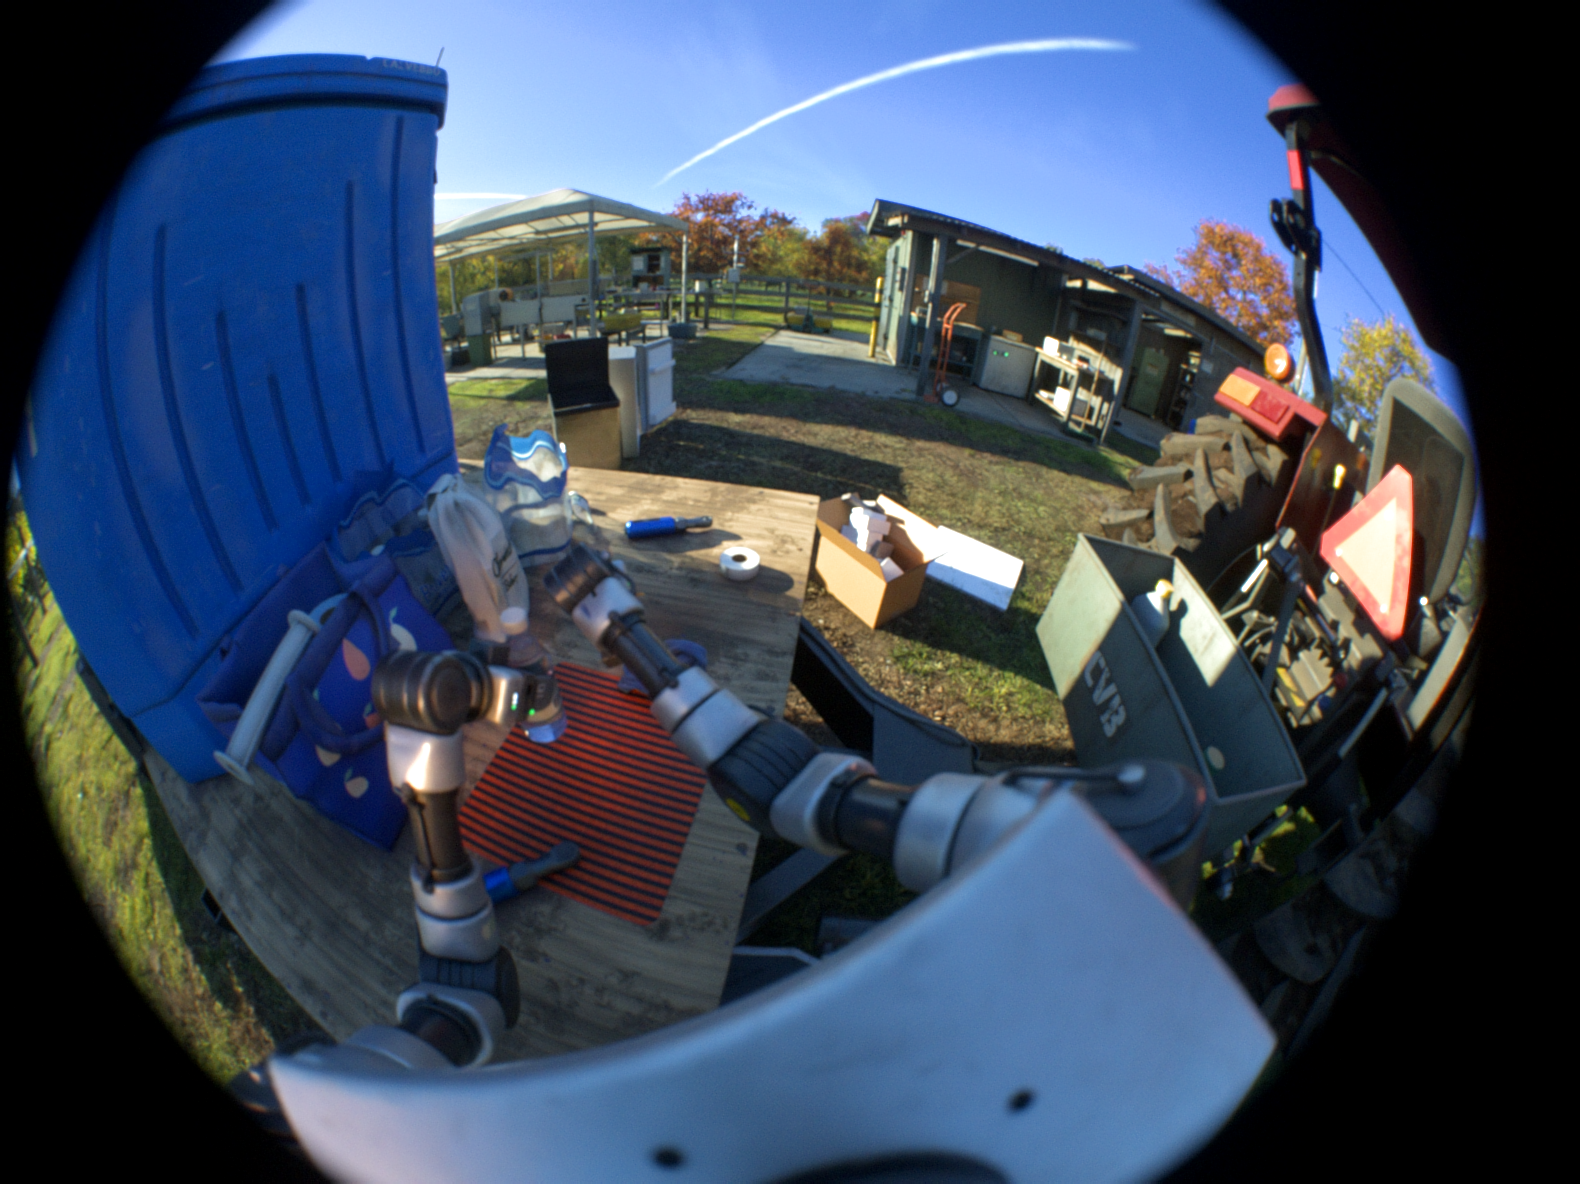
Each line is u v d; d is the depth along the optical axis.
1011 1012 0.065
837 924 0.559
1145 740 0.465
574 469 1.443
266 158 0.201
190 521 0.338
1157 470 0.988
